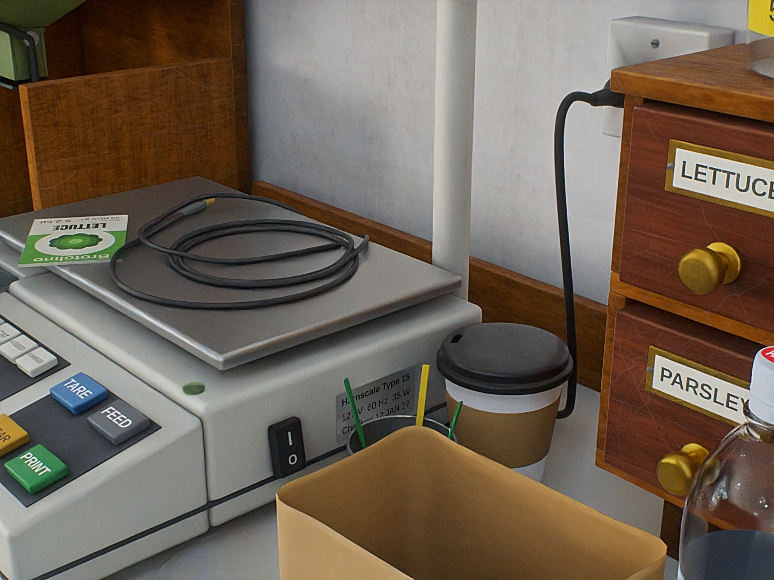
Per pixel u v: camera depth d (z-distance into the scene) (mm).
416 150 1029
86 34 1386
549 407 721
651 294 589
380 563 373
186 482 665
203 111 1154
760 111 509
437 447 456
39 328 787
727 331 559
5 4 1115
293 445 703
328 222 1109
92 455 643
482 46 935
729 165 519
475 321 803
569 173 897
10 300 832
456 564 464
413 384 776
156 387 698
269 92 1181
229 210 944
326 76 1102
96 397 686
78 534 623
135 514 646
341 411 736
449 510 459
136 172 1121
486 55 934
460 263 830
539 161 918
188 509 672
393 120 1043
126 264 823
